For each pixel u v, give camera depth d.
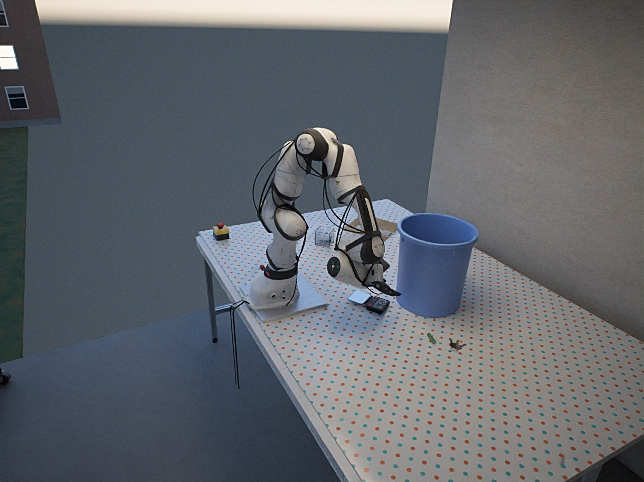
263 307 1.817
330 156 1.593
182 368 2.577
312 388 1.460
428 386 1.481
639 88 1.716
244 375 2.539
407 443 1.279
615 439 1.309
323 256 2.269
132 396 2.381
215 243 2.370
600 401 1.439
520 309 1.891
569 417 1.378
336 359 1.587
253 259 2.224
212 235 2.455
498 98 2.266
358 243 1.590
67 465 2.010
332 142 1.623
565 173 2.038
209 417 2.268
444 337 1.712
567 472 1.209
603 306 2.005
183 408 2.316
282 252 1.770
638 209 1.803
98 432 2.172
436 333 1.732
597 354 1.644
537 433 1.321
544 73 2.032
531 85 2.098
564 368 1.573
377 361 1.583
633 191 1.806
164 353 2.687
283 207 1.751
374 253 1.570
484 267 2.207
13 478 1.948
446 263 1.707
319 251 2.317
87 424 2.212
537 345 1.682
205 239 2.409
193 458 2.057
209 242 2.379
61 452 2.069
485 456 1.247
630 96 1.748
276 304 1.837
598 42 1.810
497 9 2.174
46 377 2.489
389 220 2.695
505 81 2.213
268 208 1.754
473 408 1.401
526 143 2.179
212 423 2.236
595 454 1.261
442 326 1.773
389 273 2.133
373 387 1.471
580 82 1.902
